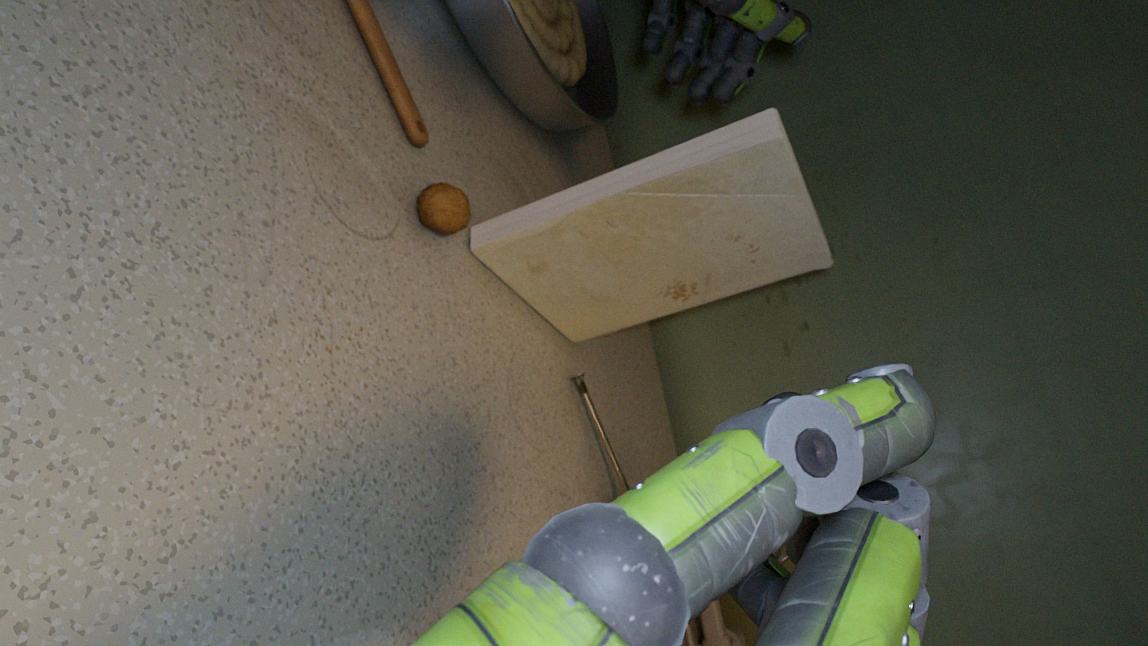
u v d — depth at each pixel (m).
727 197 0.456
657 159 0.443
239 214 0.315
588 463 0.564
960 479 0.677
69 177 0.251
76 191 0.252
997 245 0.699
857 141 0.772
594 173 0.789
